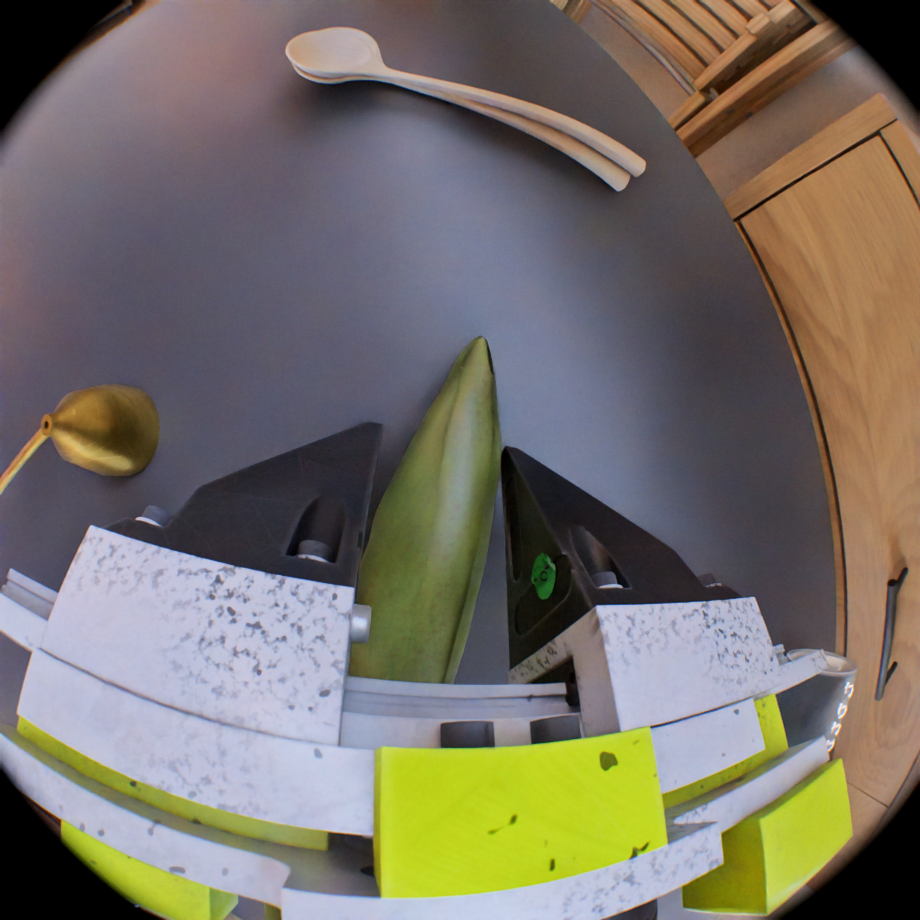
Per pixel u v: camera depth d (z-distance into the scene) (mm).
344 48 111
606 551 73
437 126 128
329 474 75
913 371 141
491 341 131
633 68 514
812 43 155
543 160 136
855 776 223
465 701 55
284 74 116
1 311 91
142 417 102
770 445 154
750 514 151
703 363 146
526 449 133
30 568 96
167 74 103
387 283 125
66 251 99
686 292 146
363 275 124
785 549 157
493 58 133
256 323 118
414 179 127
